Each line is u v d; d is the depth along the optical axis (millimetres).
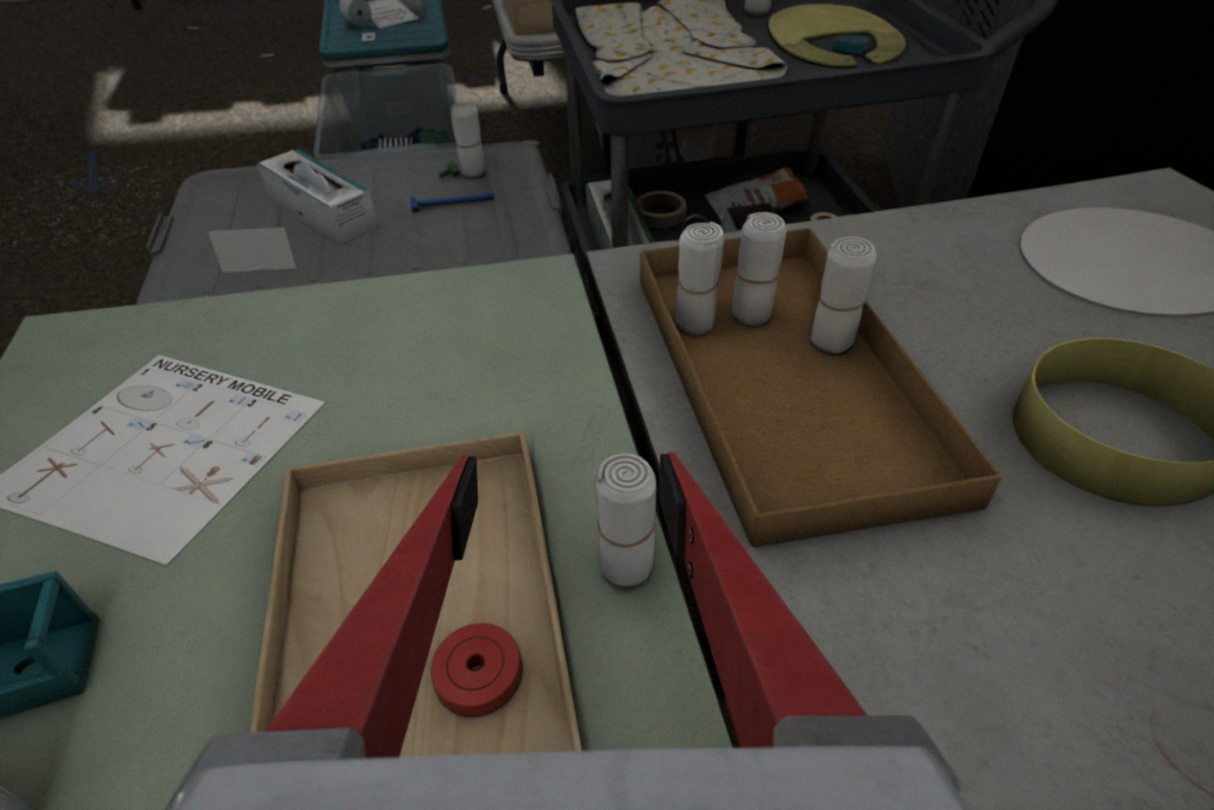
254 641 580
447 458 685
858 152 2698
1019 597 589
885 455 688
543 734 518
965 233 947
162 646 580
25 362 818
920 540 627
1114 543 622
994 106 1635
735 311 823
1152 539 624
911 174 2247
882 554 618
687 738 518
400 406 757
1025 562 611
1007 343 798
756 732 111
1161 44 1517
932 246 930
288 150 2824
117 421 751
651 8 1297
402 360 807
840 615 581
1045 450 672
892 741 93
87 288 2226
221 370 802
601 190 1463
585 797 71
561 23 1228
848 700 104
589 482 679
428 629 144
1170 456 685
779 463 684
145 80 3287
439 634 572
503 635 552
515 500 661
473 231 1199
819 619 578
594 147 2795
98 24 3736
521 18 1463
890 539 628
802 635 119
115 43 3575
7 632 572
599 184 1479
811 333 797
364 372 795
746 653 116
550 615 561
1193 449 690
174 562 633
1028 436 688
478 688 524
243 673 562
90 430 743
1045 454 673
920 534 631
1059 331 809
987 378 762
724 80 1127
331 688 107
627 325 840
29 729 542
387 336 837
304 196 1172
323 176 1174
